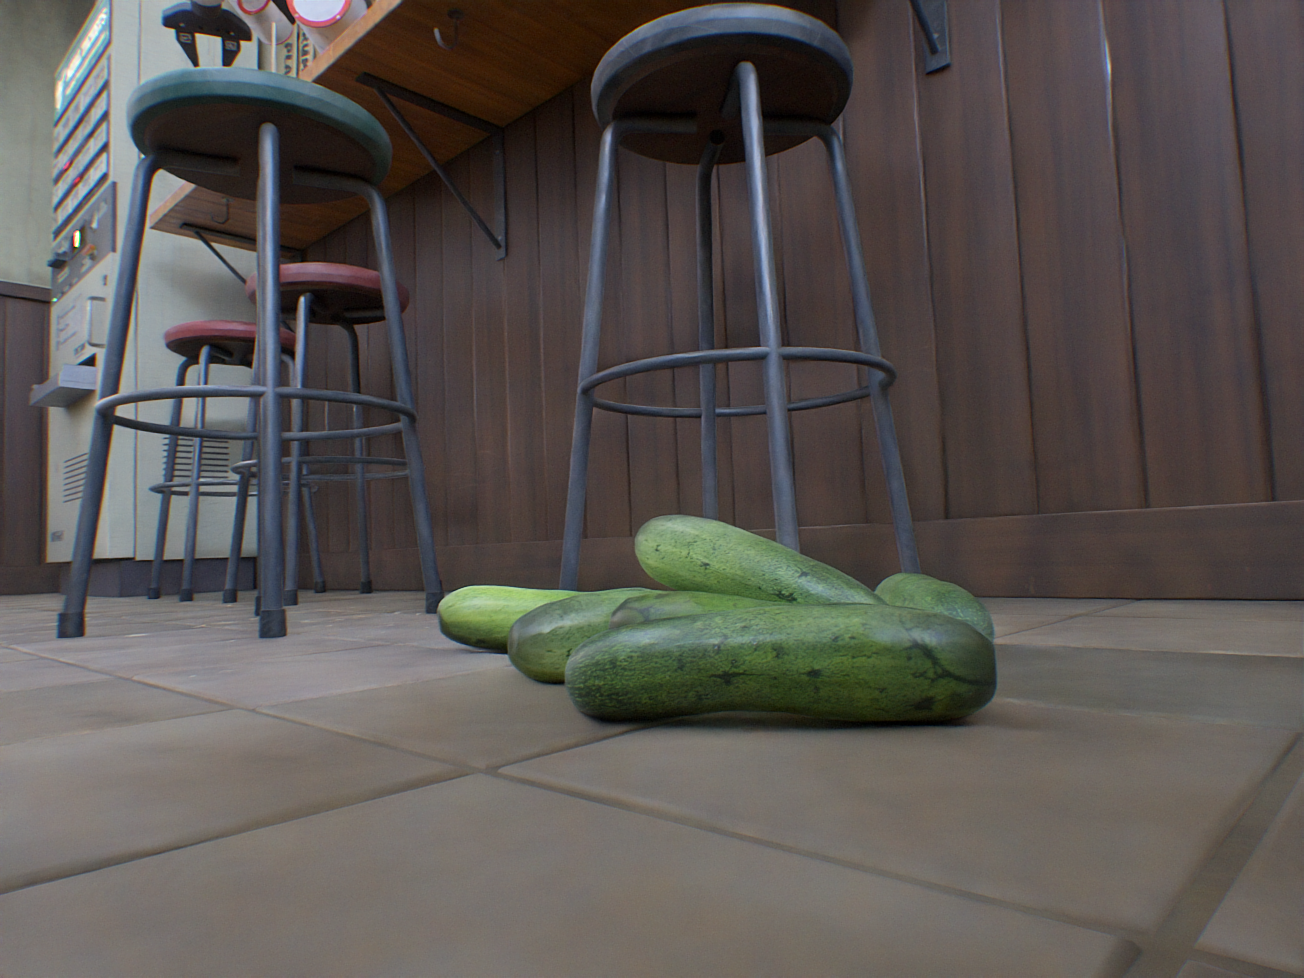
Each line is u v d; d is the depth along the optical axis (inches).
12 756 12.81
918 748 11.20
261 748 12.71
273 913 6.72
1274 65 31.37
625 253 54.92
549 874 7.32
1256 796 8.92
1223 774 9.48
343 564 79.07
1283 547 30.39
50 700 18.38
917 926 6.04
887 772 10.11
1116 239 34.90
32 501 110.04
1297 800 8.50
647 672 12.95
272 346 33.65
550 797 9.62
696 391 50.40
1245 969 5.45
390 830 8.67
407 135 64.92
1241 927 5.85
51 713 16.68
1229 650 18.89
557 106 60.14
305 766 11.49
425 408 70.97
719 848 7.77
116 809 9.76
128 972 5.82
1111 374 34.88
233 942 6.23
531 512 60.83
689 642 12.91
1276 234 31.19
